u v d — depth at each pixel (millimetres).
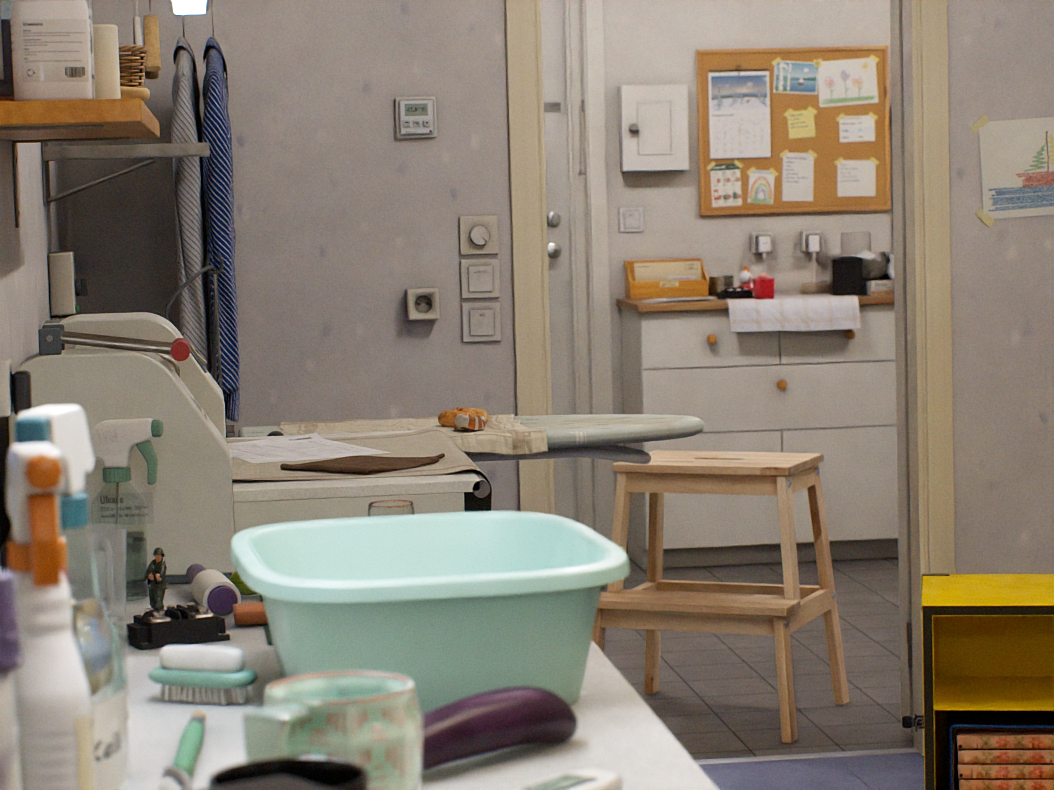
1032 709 5062
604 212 8716
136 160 5449
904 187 5814
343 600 1933
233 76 5460
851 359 8459
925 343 5685
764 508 8465
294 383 5528
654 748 1888
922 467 5713
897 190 5829
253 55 5461
